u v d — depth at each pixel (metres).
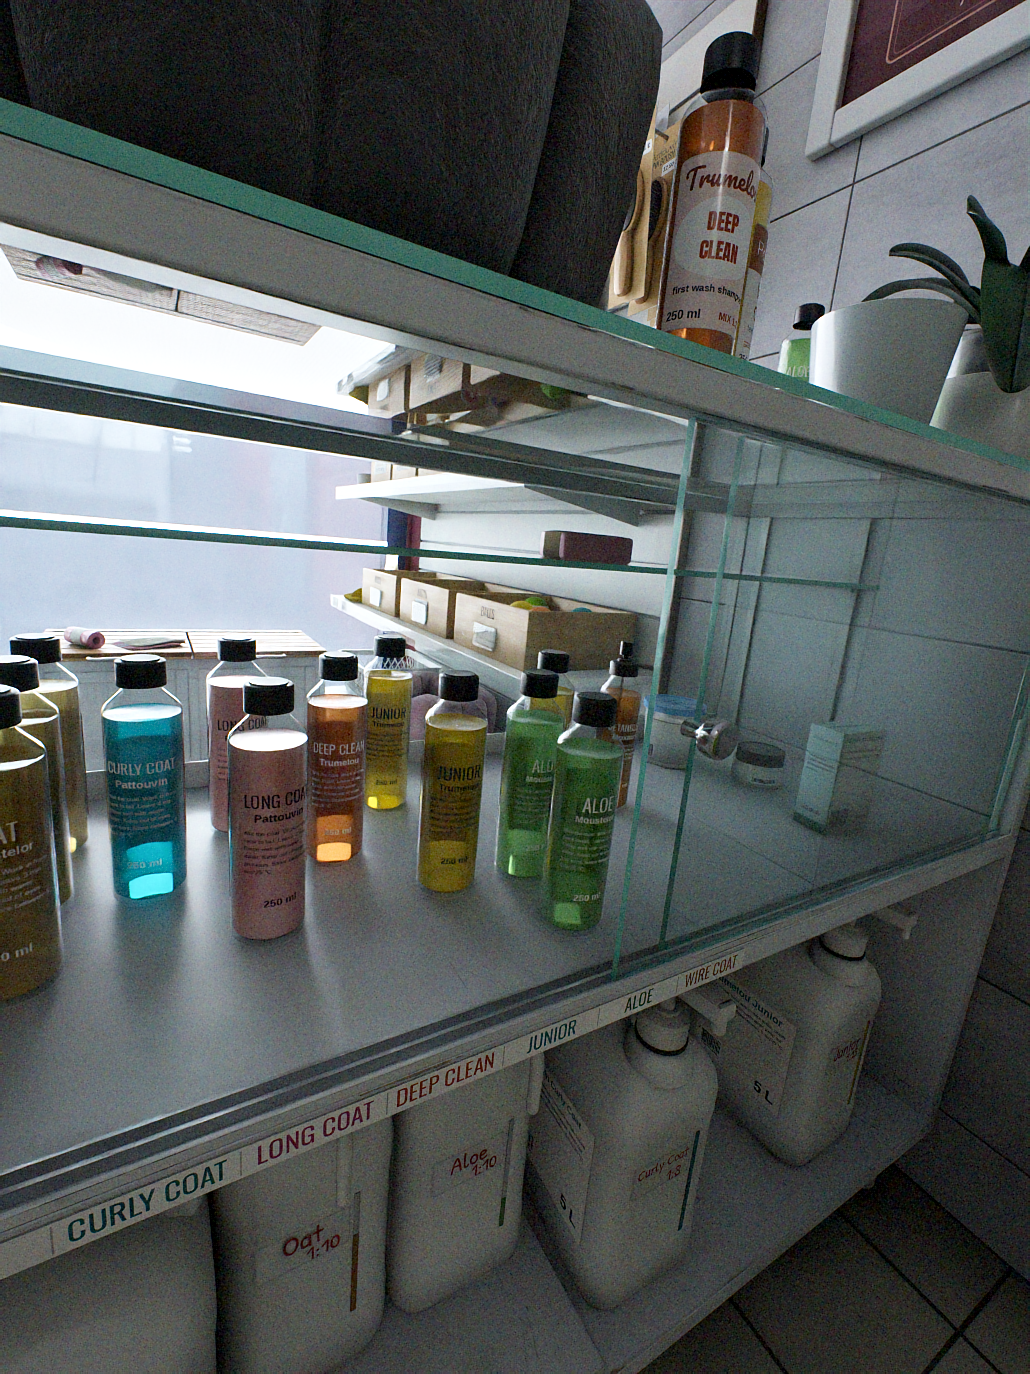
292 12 0.235
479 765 0.461
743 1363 0.625
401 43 0.252
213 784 0.529
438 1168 0.484
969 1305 0.694
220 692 0.507
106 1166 0.258
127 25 0.218
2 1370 0.298
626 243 0.991
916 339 0.518
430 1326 0.510
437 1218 0.497
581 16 0.298
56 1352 0.307
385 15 0.247
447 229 0.293
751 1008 0.720
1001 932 0.729
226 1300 0.423
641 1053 0.524
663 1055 0.517
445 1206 0.498
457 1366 0.487
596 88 0.311
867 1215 0.781
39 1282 0.328
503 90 0.276
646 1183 0.524
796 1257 0.726
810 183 0.899
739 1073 0.739
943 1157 0.793
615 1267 0.534
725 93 0.359
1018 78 0.684
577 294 0.365
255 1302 0.424
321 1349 0.463
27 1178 0.252
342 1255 0.454
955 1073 0.778
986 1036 0.747
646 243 0.978
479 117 0.276
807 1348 0.642
